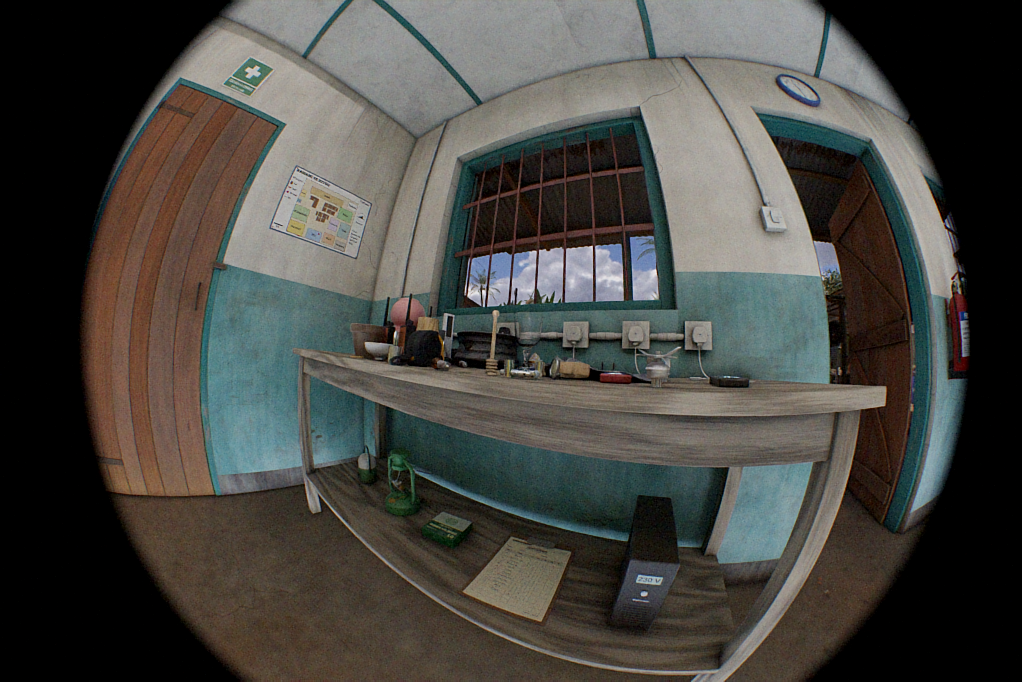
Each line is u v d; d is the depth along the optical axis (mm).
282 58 420
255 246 761
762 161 569
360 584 485
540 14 630
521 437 360
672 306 782
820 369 457
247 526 447
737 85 575
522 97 1159
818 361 464
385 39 672
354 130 1121
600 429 312
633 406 262
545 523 816
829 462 148
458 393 421
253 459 721
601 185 2005
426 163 1462
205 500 382
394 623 374
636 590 310
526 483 873
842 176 735
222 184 498
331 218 1144
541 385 315
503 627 323
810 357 483
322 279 1150
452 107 1343
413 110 1321
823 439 164
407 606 459
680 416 269
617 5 497
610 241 2676
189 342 472
